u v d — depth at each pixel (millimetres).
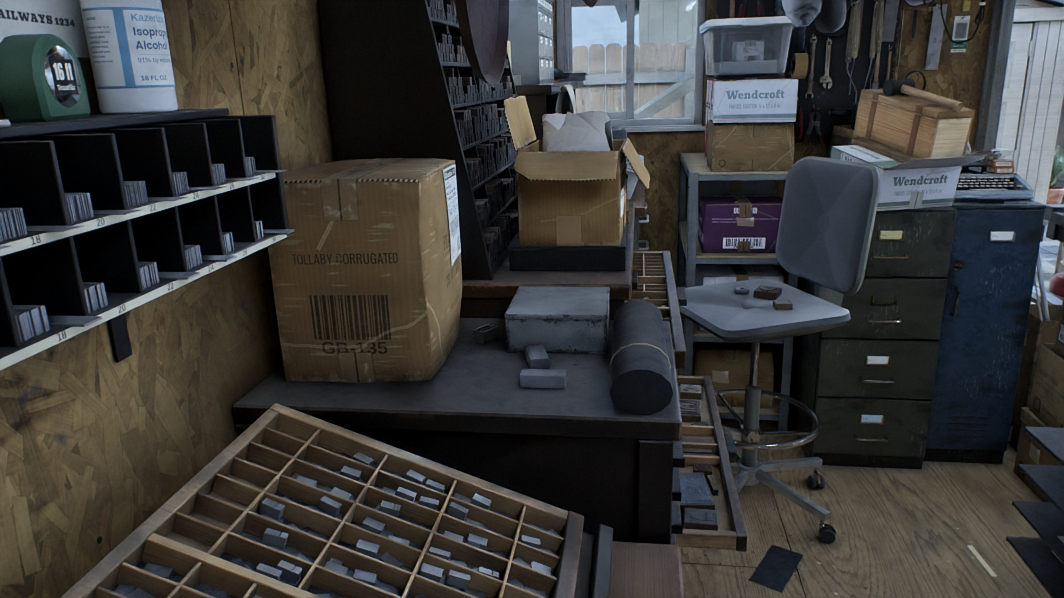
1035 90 4489
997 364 2676
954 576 2193
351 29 1283
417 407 991
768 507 2567
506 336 1170
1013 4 3122
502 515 883
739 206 2880
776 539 2391
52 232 527
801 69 3144
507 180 1649
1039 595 2104
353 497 851
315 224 1014
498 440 994
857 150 2632
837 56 3310
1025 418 2646
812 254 2452
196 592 644
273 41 1135
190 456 933
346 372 1073
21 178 535
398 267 1025
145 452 848
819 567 2251
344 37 1288
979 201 2568
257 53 1087
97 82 732
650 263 2044
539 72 2310
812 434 2363
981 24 3216
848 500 2594
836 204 2339
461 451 1007
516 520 921
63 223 540
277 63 1148
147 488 852
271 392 1054
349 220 1010
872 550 2322
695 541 1486
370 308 1041
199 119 844
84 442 754
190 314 931
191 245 711
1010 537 2004
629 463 976
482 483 926
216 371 989
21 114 613
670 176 3583
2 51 604
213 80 976
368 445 924
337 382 1082
